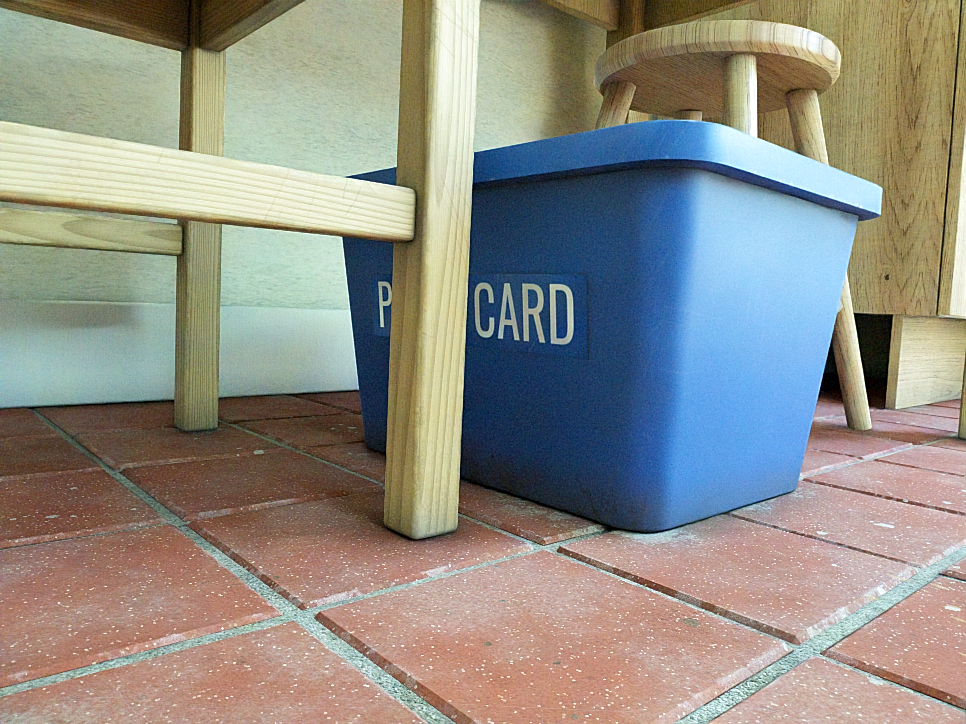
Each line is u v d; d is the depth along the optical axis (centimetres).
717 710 25.8
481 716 24.3
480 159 48.7
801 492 57.4
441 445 42.0
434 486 41.9
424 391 40.9
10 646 27.3
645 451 43.6
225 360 93.9
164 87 87.7
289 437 70.3
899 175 113.5
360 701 24.9
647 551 41.8
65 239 62.4
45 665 26.2
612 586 36.2
